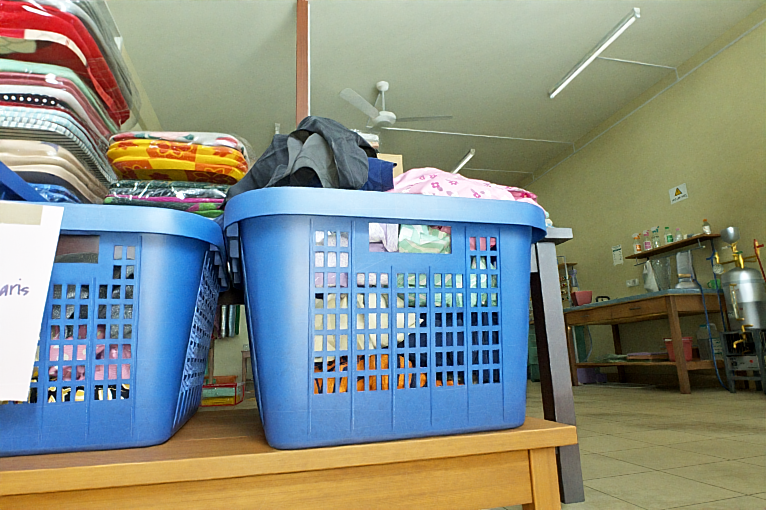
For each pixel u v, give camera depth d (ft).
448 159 20.930
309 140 2.096
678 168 14.504
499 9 11.839
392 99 15.853
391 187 2.180
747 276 11.208
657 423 7.523
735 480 4.178
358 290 1.734
